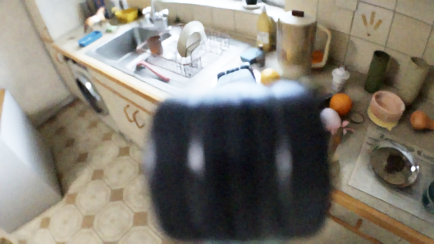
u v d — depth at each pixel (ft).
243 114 0.390
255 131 0.371
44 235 5.004
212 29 4.436
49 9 5.090
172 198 0.371
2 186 4.362
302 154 0.351
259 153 0.359
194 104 0.429
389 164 2.039
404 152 2.081
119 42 5.054
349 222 2.282
